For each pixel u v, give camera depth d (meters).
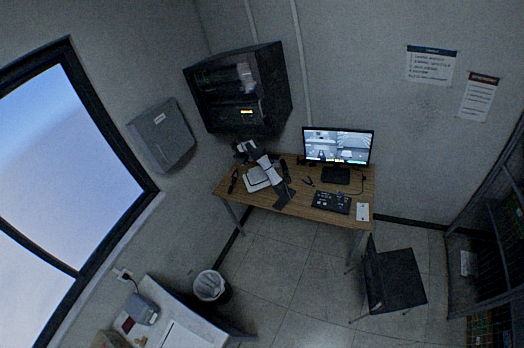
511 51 0.372
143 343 0.674
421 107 0.884
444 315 0.884
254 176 1.441
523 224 0.549
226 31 1.095
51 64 0.468
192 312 0.811
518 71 0.396
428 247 1.342
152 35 0.820
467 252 1.129
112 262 0.803
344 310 1.228
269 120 1.049
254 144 1.227
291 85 1.219
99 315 0.705
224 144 1.618
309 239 1.801
